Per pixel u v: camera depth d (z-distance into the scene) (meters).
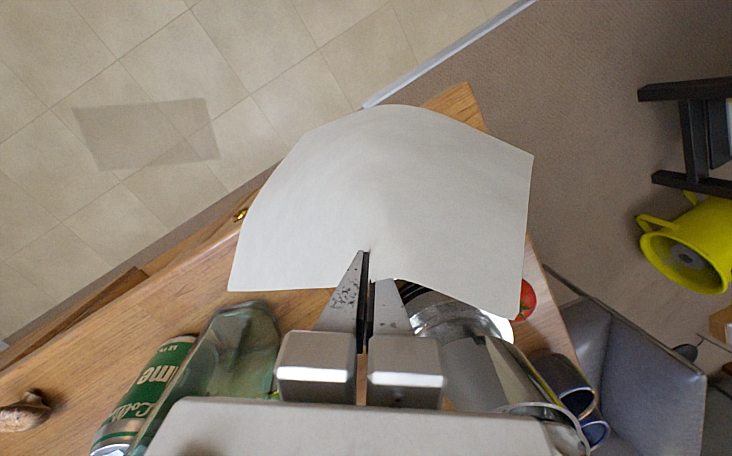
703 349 2.010
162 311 0.319
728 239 1.207
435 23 1.076
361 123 0.248
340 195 0.156
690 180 1.274
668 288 1.747
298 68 1.067
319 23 1.026
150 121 1.062
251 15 0.991
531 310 0.332
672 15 1.183
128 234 1.196
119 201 1.146
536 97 1.226
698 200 1.467
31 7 0.907
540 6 1.104
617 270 1.639
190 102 1.058
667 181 1.377
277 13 0.999
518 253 0.100
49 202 1.112
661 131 1.364
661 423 1.033
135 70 1.002
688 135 1.180
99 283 1.253
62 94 0.997
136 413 0.238
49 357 0.320
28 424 0.311
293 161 0.308
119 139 1.069
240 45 1.017
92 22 0.940
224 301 0.325
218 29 0.993
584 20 1.144
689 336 1.938
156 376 0.271
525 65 1.174
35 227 1.137
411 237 0.099
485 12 1.086
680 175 1.338
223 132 1.109
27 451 0.362
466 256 0.095
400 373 0.060
